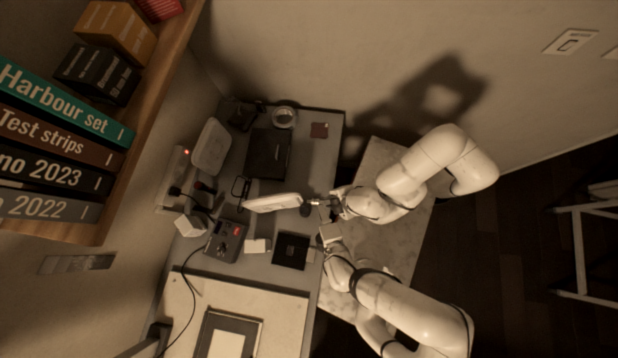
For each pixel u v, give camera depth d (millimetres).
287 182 918
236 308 770
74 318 556
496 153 1181
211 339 734
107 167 396
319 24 641
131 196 665
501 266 1494
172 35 517
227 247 801
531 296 1433
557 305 1411
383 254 867
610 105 746
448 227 1586
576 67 636
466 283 1475
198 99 905
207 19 688
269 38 717
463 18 560
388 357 466
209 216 889
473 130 1015
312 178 917
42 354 500
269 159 897
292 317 752
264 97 1042
